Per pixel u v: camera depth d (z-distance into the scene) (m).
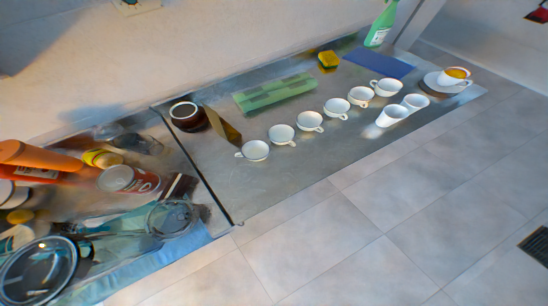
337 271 1.136
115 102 0.655
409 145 1.539
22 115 0.551
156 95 0.710
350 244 1.204
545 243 1.159
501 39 1.727
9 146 0.478
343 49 0.888
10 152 0.468
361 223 1.263
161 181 0.596
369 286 1.092
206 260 1.199
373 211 1.297
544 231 1.187
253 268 1.165
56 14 0.407
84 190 0.594
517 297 1.036
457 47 2.012
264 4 0.601
